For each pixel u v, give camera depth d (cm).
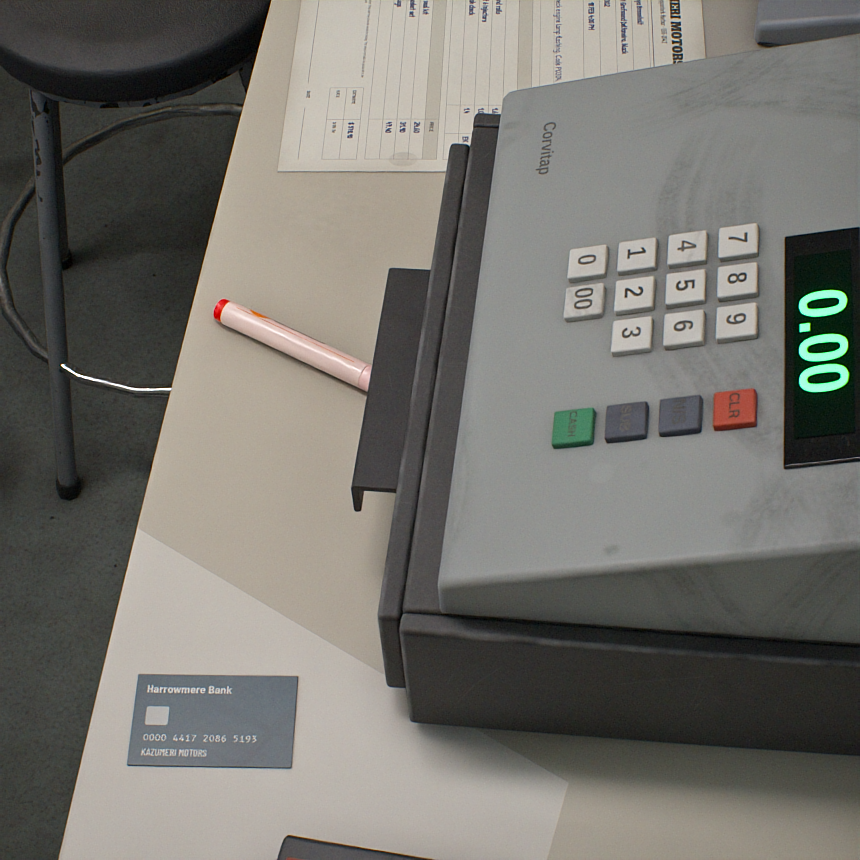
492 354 94.7
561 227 98.4
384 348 102.9
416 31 128.6
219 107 226.8
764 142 97.1
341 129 123.2
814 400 85.8
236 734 97.3
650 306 92.6
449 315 100.5
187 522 105.4
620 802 94.2
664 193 97.3
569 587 86.0
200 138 253.0
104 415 225.7
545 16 129.0
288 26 129.7
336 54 127.5
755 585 84.1
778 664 87.6
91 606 209.8
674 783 94.6
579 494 87.6
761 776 94.6
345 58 127.3
